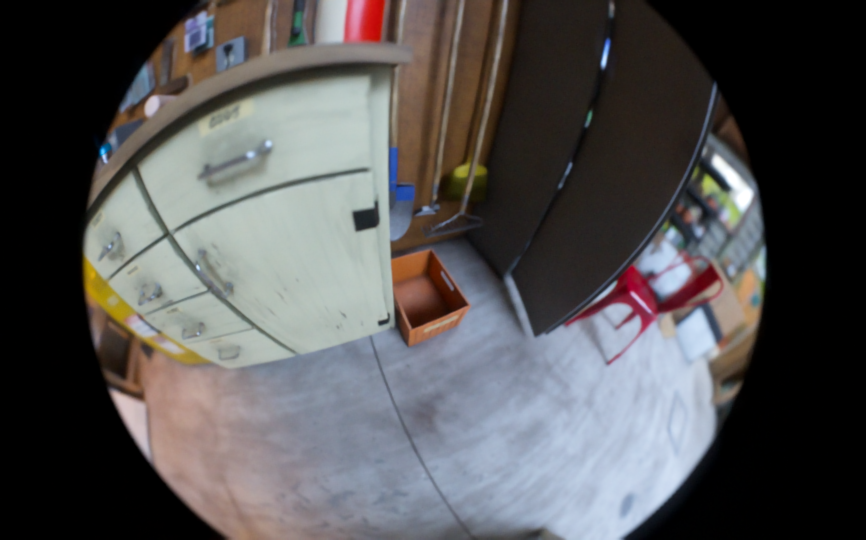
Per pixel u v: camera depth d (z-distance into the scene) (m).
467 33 0.377
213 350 0.319
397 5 0.218
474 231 1.219
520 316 0.912
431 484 0.363
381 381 0.642
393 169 0.672
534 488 0.300
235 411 0.372
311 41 0.252
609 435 0.379
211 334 0.281
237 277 0.244
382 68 0.158
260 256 0.248
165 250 0.115
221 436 0.248
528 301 0.847
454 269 1.102
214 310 0.250
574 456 0.366
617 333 0.827
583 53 0.230
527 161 0.698
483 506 0.276
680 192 0.149
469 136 0.774
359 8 0.080
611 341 0.789
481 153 0.875
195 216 0.137
